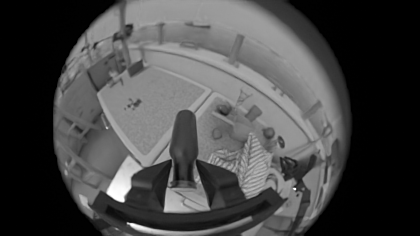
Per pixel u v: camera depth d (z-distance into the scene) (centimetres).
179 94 51.3
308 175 34.6
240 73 47.9
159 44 62.1
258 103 57.9
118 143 82.1
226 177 6.6
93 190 34.0
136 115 39.9
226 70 50.9
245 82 52.7
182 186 9.7
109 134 83.3
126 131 34.8
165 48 56.7
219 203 5.4
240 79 53.1
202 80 70.3
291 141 58.1
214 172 7.7
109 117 35.8
